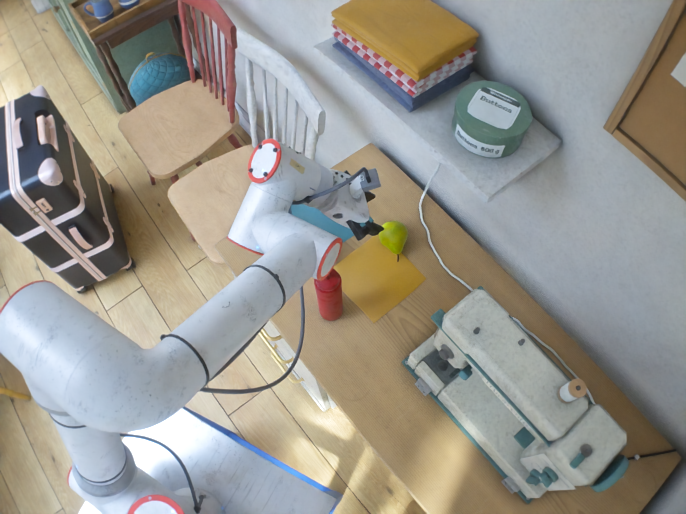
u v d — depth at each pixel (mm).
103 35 1623
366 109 1309
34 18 2896
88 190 1702
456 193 1196
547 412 746
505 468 918
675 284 758
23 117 1473
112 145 2319
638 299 862
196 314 606
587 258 927
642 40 562
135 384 491
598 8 587
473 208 1173
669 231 711
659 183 678
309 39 1320
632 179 721
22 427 1687
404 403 1024
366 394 1033
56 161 1419
